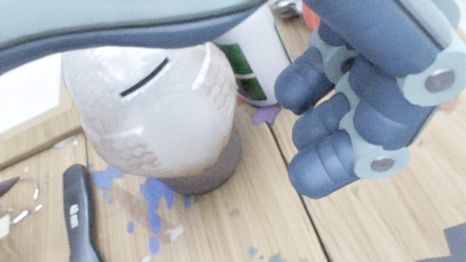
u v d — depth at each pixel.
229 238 0.357
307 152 0.111
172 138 0.320
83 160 0.472
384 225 0.318
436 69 0.087
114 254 0.389
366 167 0.106
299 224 0.342
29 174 0.491
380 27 0.078
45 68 0.582
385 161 0.104
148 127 0.312
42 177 0.480
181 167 0.343
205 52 0.330
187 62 0.314
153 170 0.335
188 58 0.315
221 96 0.331
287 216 0.349
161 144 0.320
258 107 0.425
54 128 0.504
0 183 0.435
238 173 0.389
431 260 0.194
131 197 0.418
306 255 0.326
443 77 0.088
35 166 0.494
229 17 0.065
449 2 0.098
